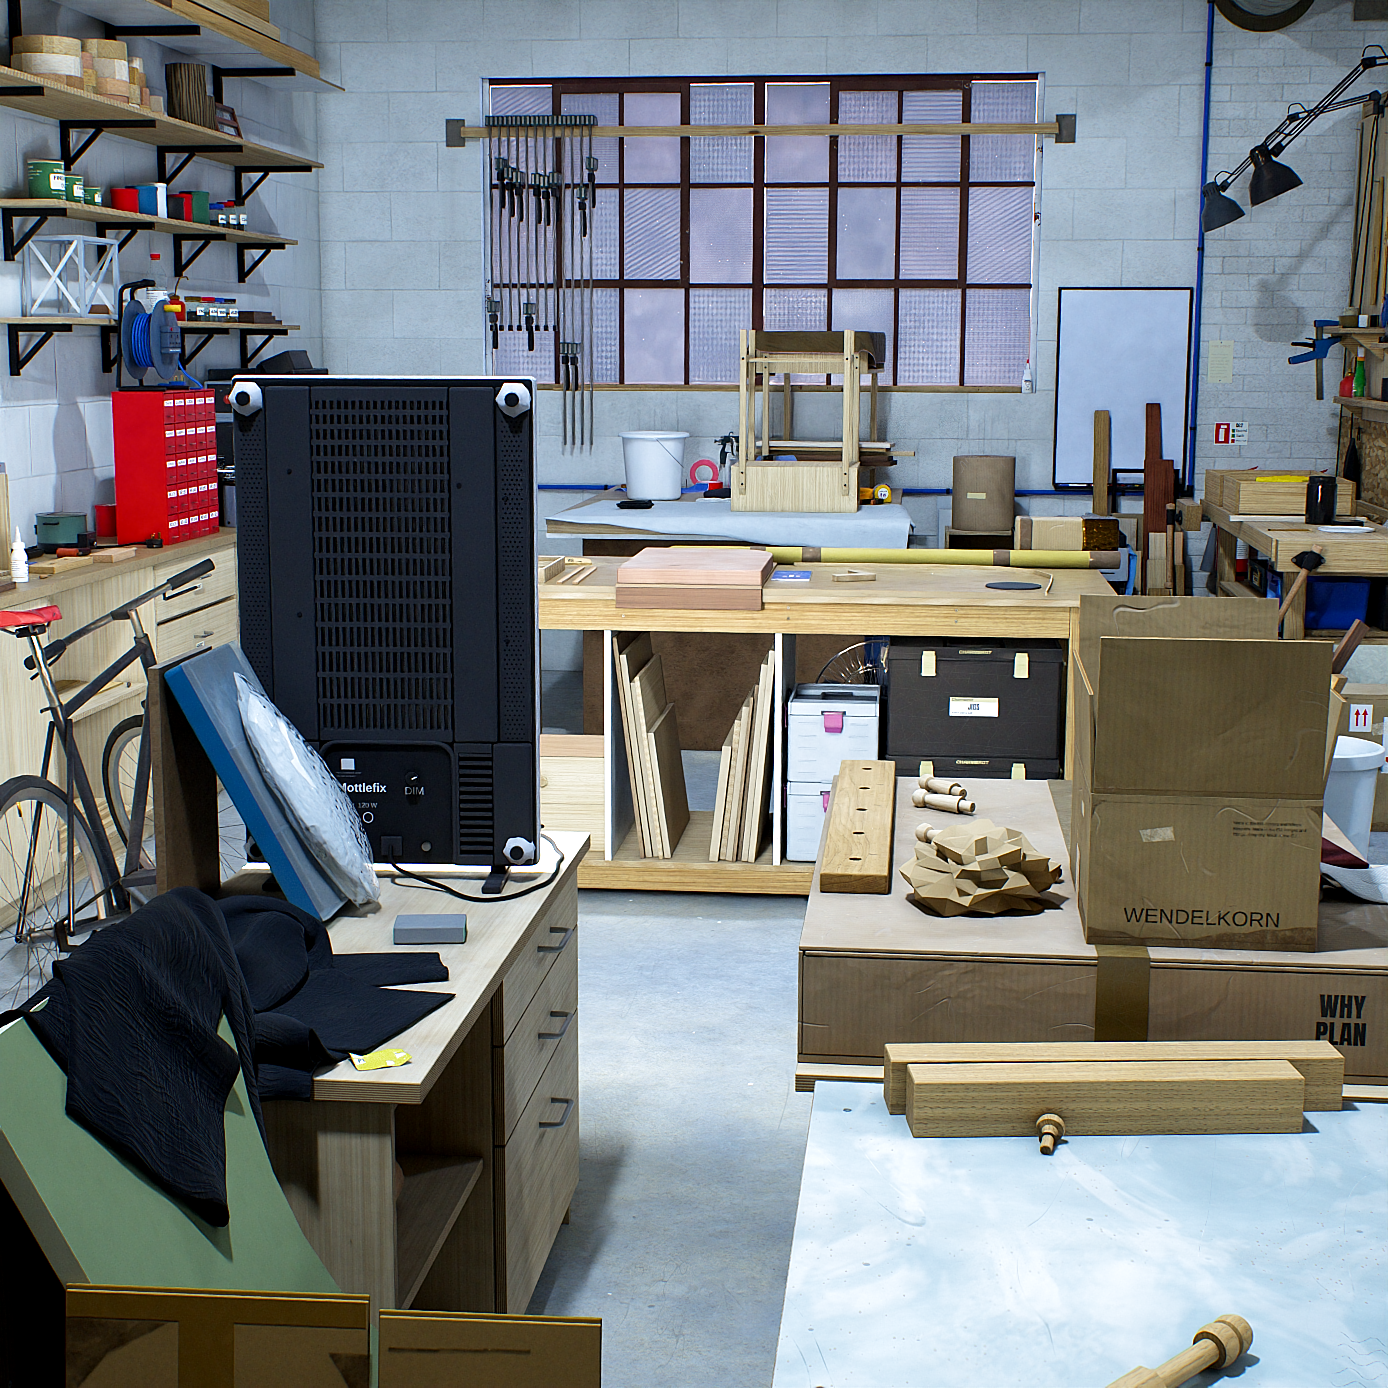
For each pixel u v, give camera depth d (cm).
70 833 441.9
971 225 962.8
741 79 960.3
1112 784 194.3
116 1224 186.8
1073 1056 183.9
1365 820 567.5
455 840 328.4
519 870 337.2
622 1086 442.8
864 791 254.0
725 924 566.8
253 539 322.6
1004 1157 174.1
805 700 583.4
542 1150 333.7
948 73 949.5
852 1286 150.1
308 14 959.9
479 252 979.1
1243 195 938.6
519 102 975.4
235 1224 206.4
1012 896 208.9
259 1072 240.8
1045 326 957.2
